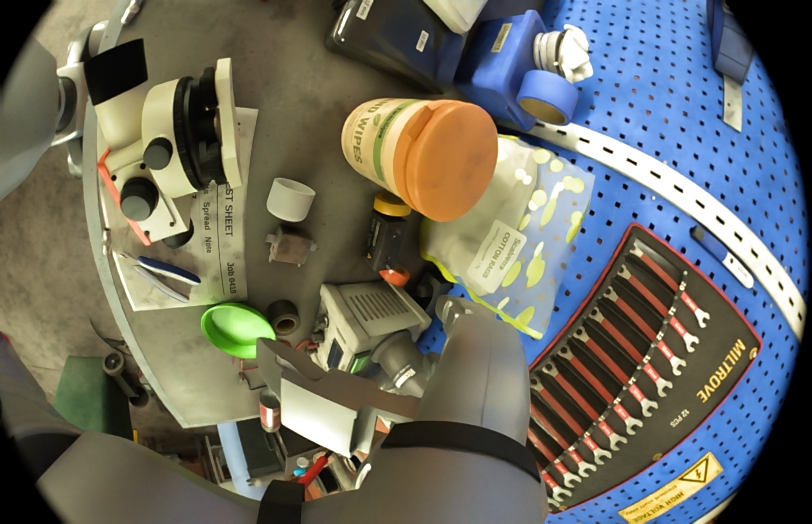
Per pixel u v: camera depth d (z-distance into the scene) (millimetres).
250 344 366
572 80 208
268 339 109
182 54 120
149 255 208
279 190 244
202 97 118
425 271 601
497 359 69
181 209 169
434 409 56
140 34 70
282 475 1207
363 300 422
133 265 196
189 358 322
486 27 255
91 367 584
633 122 219
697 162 130
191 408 383
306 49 195
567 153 336
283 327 391
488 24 251
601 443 229
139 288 213
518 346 77
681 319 165
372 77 260
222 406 446
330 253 396
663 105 158
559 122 258
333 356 397
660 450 121
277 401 495
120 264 181
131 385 868
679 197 168
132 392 858
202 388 376
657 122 179
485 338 82
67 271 441
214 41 133
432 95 324
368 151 236
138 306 220
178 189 137
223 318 322
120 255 171
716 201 106
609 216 284
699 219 139
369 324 371
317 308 452
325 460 430
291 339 459
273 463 1251
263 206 284
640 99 193
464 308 138
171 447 1543
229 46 146
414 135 169
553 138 345
